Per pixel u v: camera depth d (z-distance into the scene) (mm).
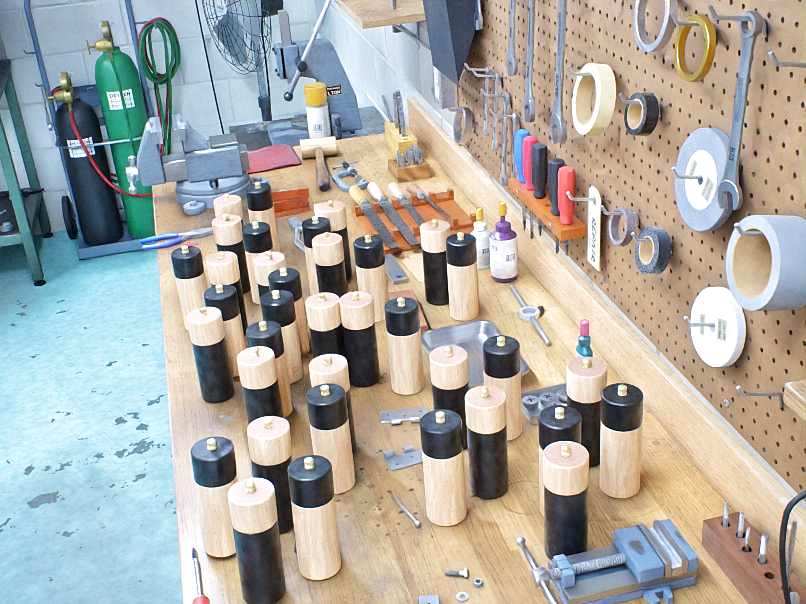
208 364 1654
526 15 1788
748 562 1221
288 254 2199
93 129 4301
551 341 1791
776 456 1219
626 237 1453
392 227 2258
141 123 4335
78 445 3206
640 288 1516
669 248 1356
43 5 4344
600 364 1420
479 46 2089
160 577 2643
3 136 3974
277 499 1361
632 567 1231
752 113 1138
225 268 1815
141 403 3397
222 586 1306
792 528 1136
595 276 1689
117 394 3459
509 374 1483
